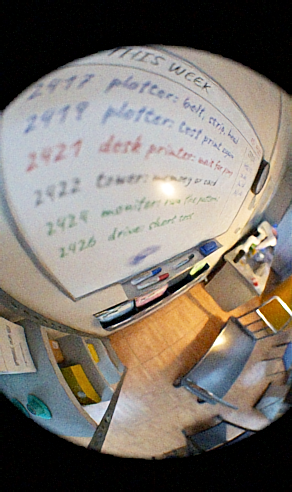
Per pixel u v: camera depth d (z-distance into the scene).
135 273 0.421
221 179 0.312
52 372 0.121
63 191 0.130
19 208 0.093
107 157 0.133
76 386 0.244
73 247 0.207
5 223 0.088
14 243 0.119
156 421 0.361
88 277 0.292
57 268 0.210
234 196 0.450
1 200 0.059
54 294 0.266
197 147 0.188
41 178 0.094
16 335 0.117
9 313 0.162
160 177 0.210
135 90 0.057
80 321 0.486
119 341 1.133
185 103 0.094
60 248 0.188
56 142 0.073
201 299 1.666
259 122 0.155
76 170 0.121
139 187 0.203
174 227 0.359
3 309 0.137
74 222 0.176
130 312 0.737
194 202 0.325
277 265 2.181
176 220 0.339
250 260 1.323
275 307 1.177
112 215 0.215
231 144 0.212
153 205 0.254
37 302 0.235
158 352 1.101
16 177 0.063
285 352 0.542
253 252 1.277
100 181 0.156
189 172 0.234
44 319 0.240
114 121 0.093
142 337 1.213
